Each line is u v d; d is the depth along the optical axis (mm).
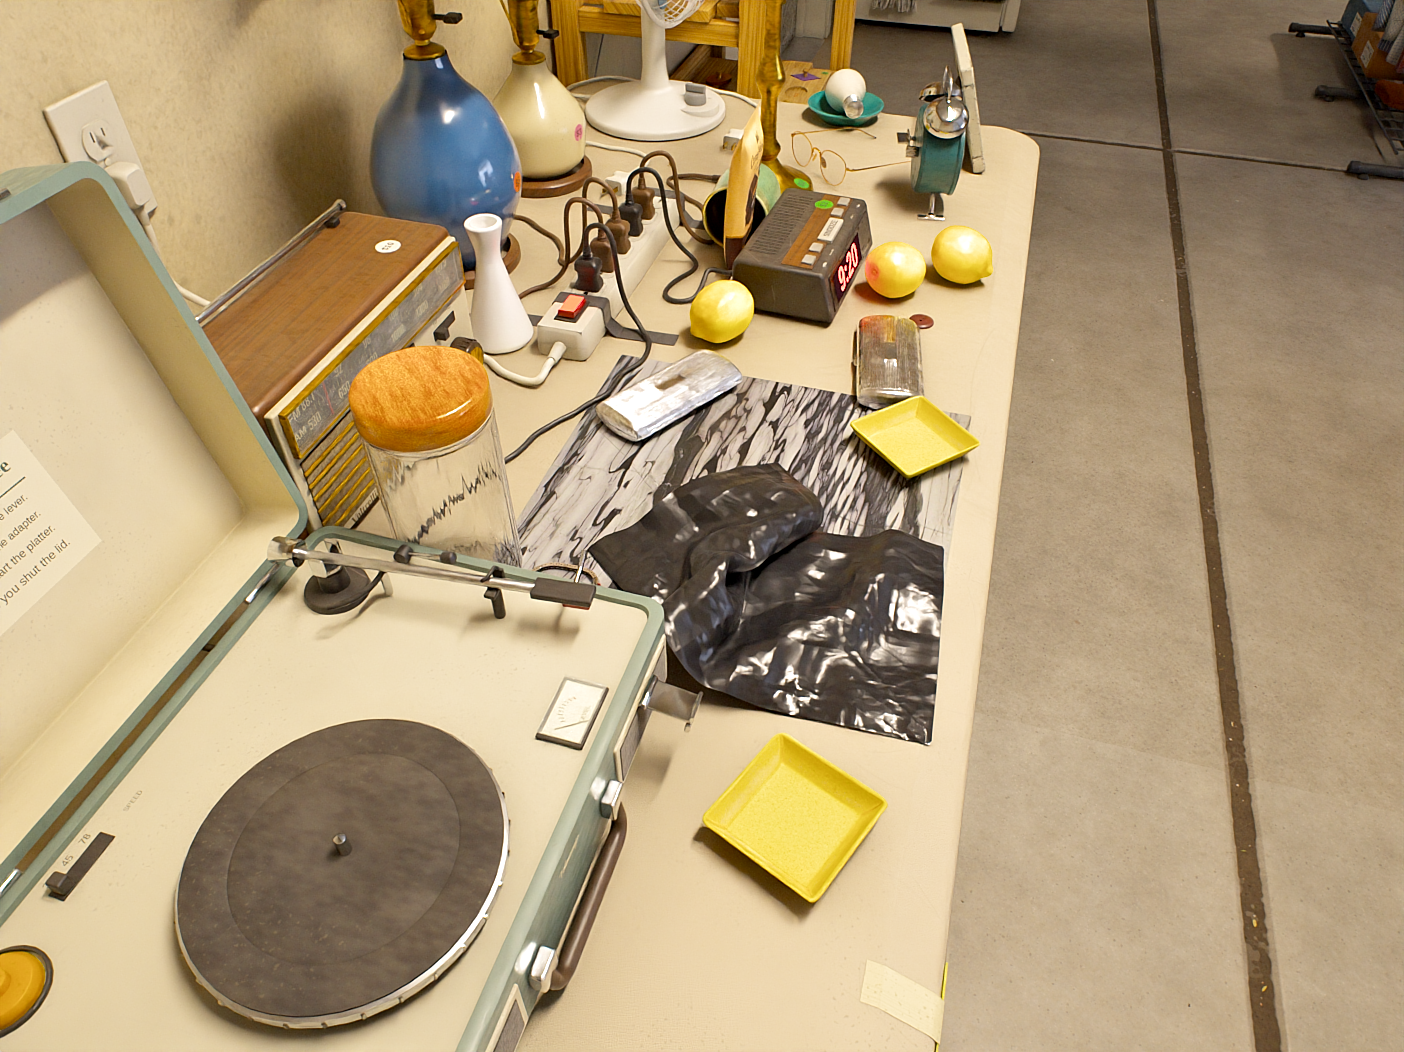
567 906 554
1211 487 1980
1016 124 3315
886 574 756
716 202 1170
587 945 565
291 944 465
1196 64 3745
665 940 567
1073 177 3016
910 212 1235
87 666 597
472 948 486
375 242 833
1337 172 3048
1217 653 1671
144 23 857
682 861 602
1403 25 3003
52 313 566
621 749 591
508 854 506
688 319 1051
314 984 452
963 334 1032
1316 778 1486
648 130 1382
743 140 993
